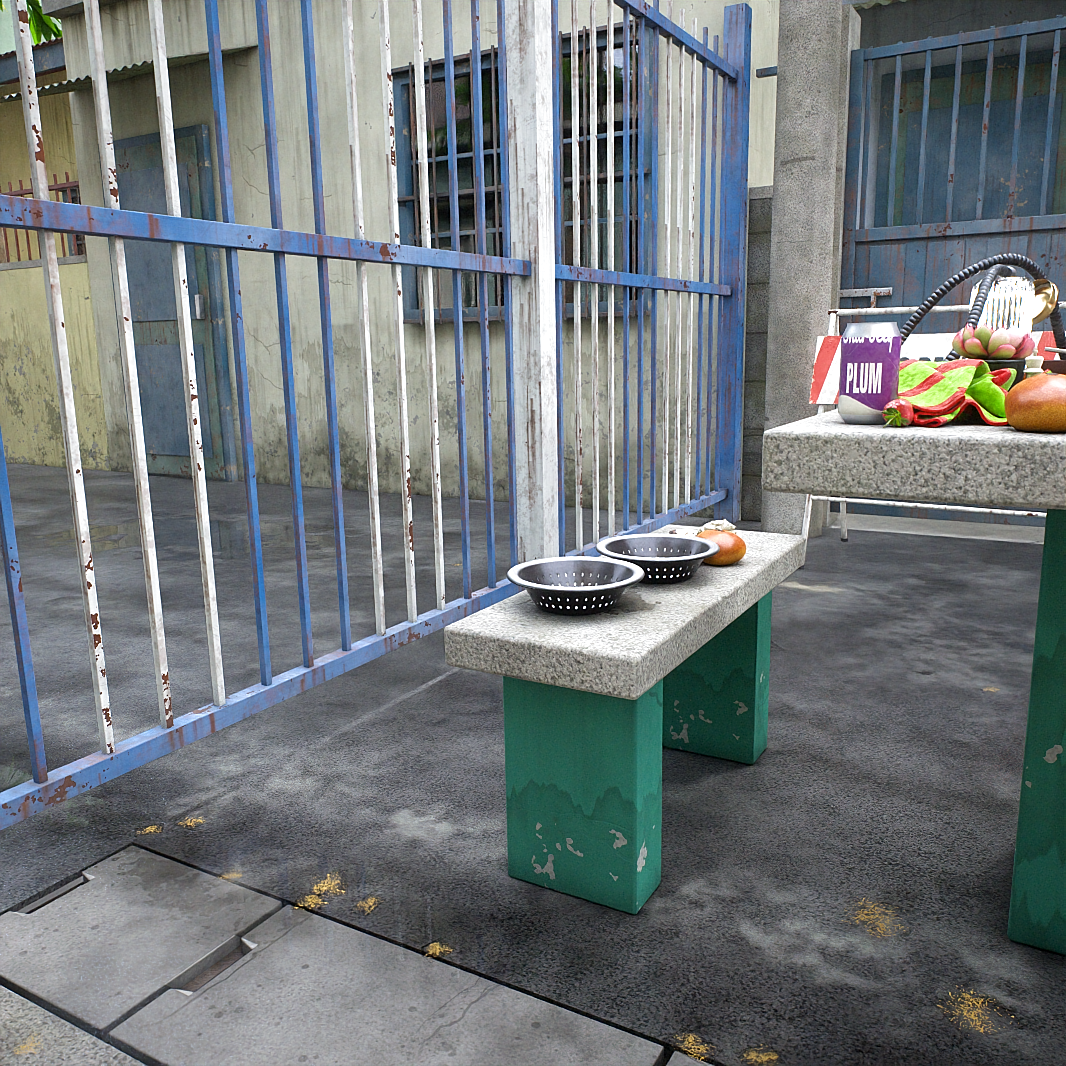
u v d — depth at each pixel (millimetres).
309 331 5407
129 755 1595
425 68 4630
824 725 2026
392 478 5303
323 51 4996
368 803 1722
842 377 1090
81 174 6132
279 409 5639
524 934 1332
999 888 1419
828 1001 1185
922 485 974
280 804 1725
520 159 2546
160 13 1538
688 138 4116
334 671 2029
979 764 1828
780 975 1235
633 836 1342
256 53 5224
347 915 1385
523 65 2491
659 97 4146
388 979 1243
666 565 1503
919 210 3772
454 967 1265
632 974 1243
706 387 4285
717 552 1533
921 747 1909
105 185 1489
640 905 1378
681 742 1908
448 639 1328
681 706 1892
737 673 1818
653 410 3454
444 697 2231
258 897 1435
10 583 1405
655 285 3332
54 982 1251
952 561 3462
